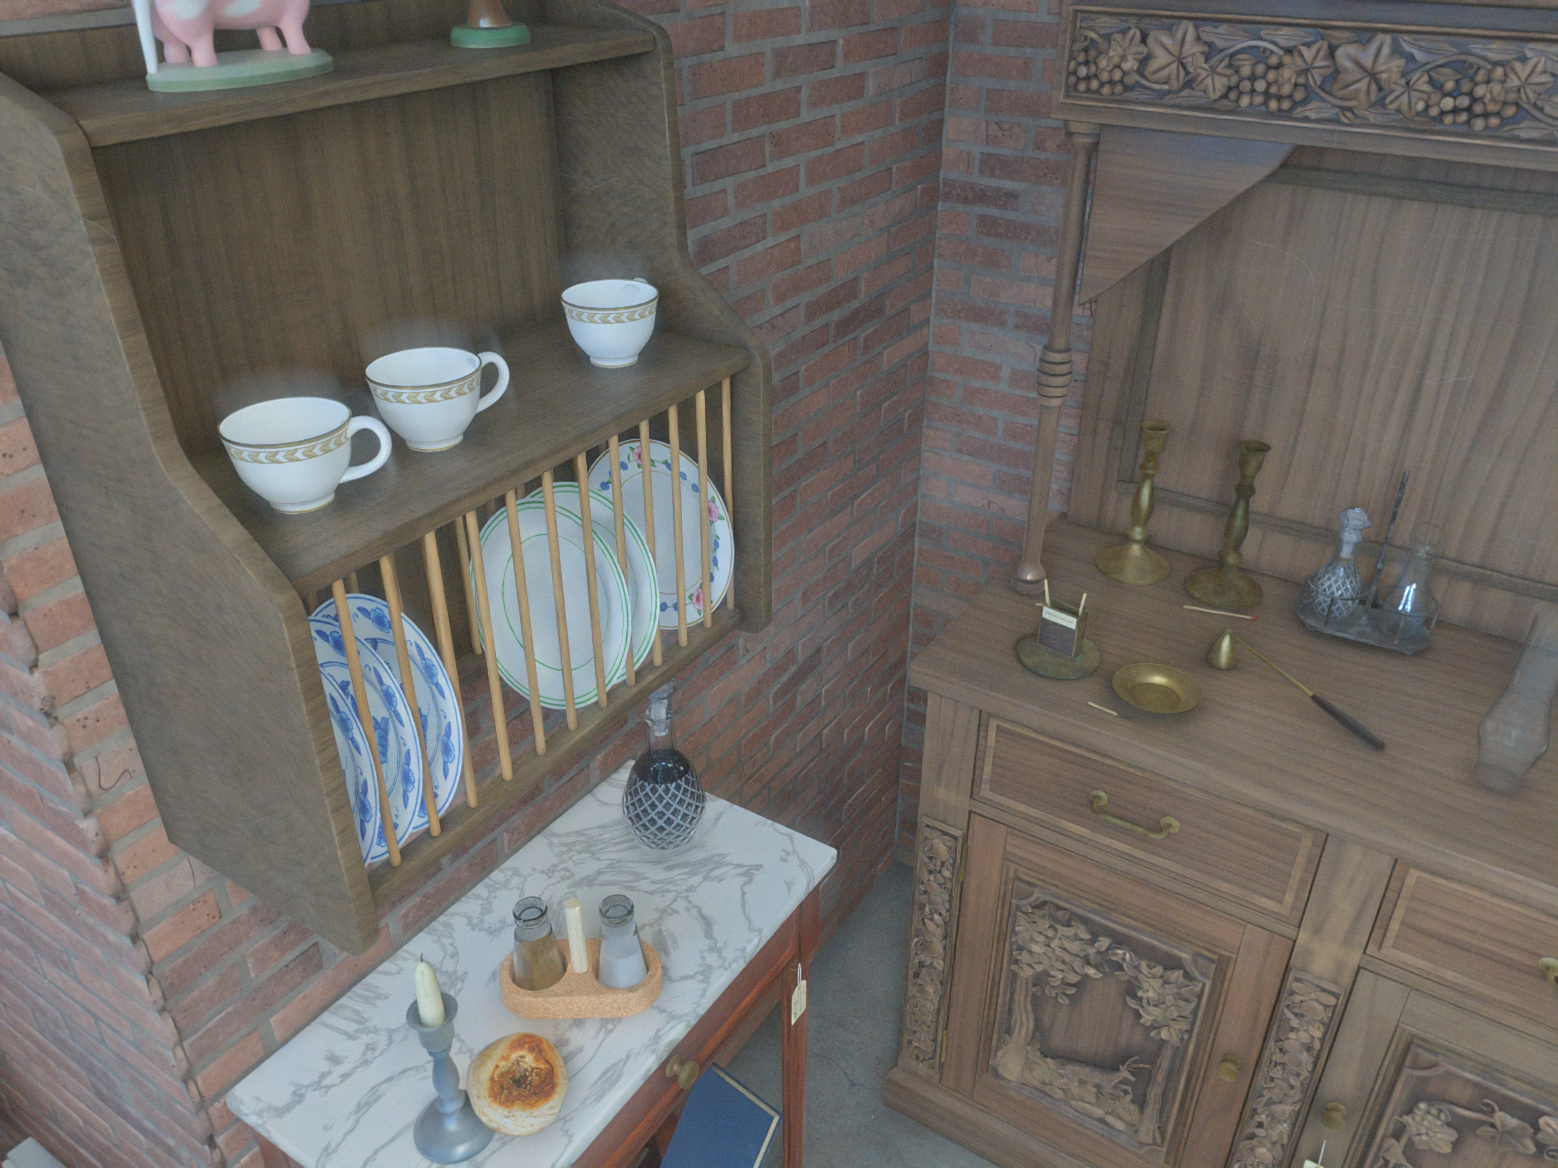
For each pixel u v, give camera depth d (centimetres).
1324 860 137.7
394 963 123.8
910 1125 198.3
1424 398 154.7
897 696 226.3
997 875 166.8
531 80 106.4
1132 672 151.8
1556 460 149.5
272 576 72.9
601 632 109.9
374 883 90.3
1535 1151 139.1
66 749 88.8
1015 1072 180.2
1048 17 163.4
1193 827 145.7
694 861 136.6
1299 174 150.7
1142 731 144.3
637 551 109.2
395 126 95.9
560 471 124.5
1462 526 158.8
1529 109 113.8
